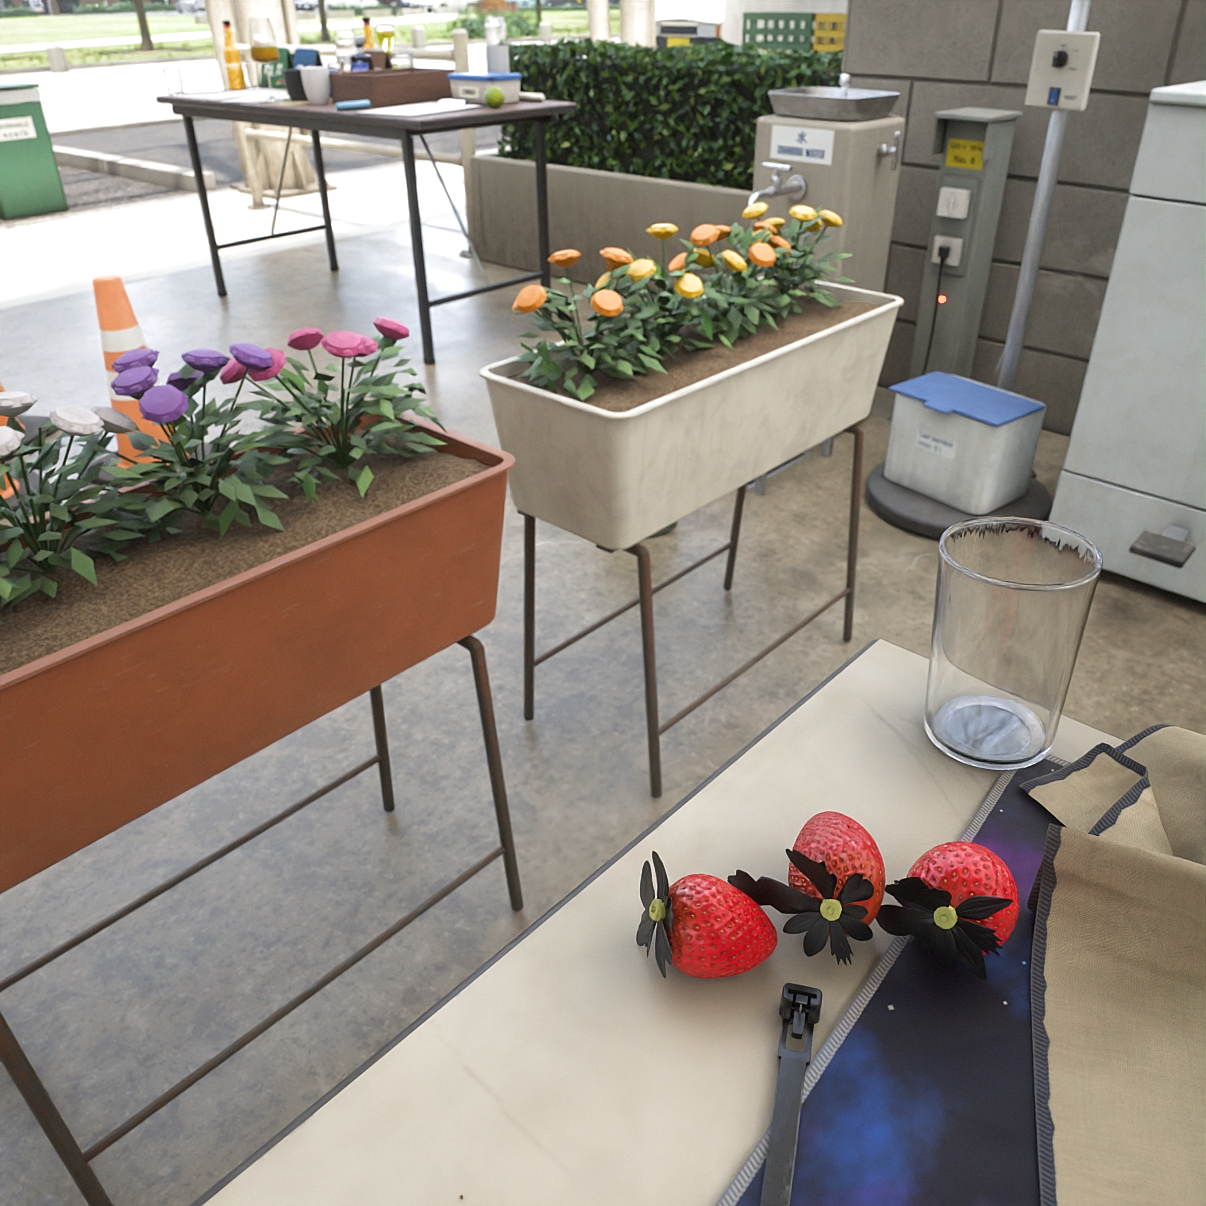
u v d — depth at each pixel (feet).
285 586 2.645
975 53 7.509
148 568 2.650
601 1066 0.960
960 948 0.997
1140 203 5.183
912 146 8.133
